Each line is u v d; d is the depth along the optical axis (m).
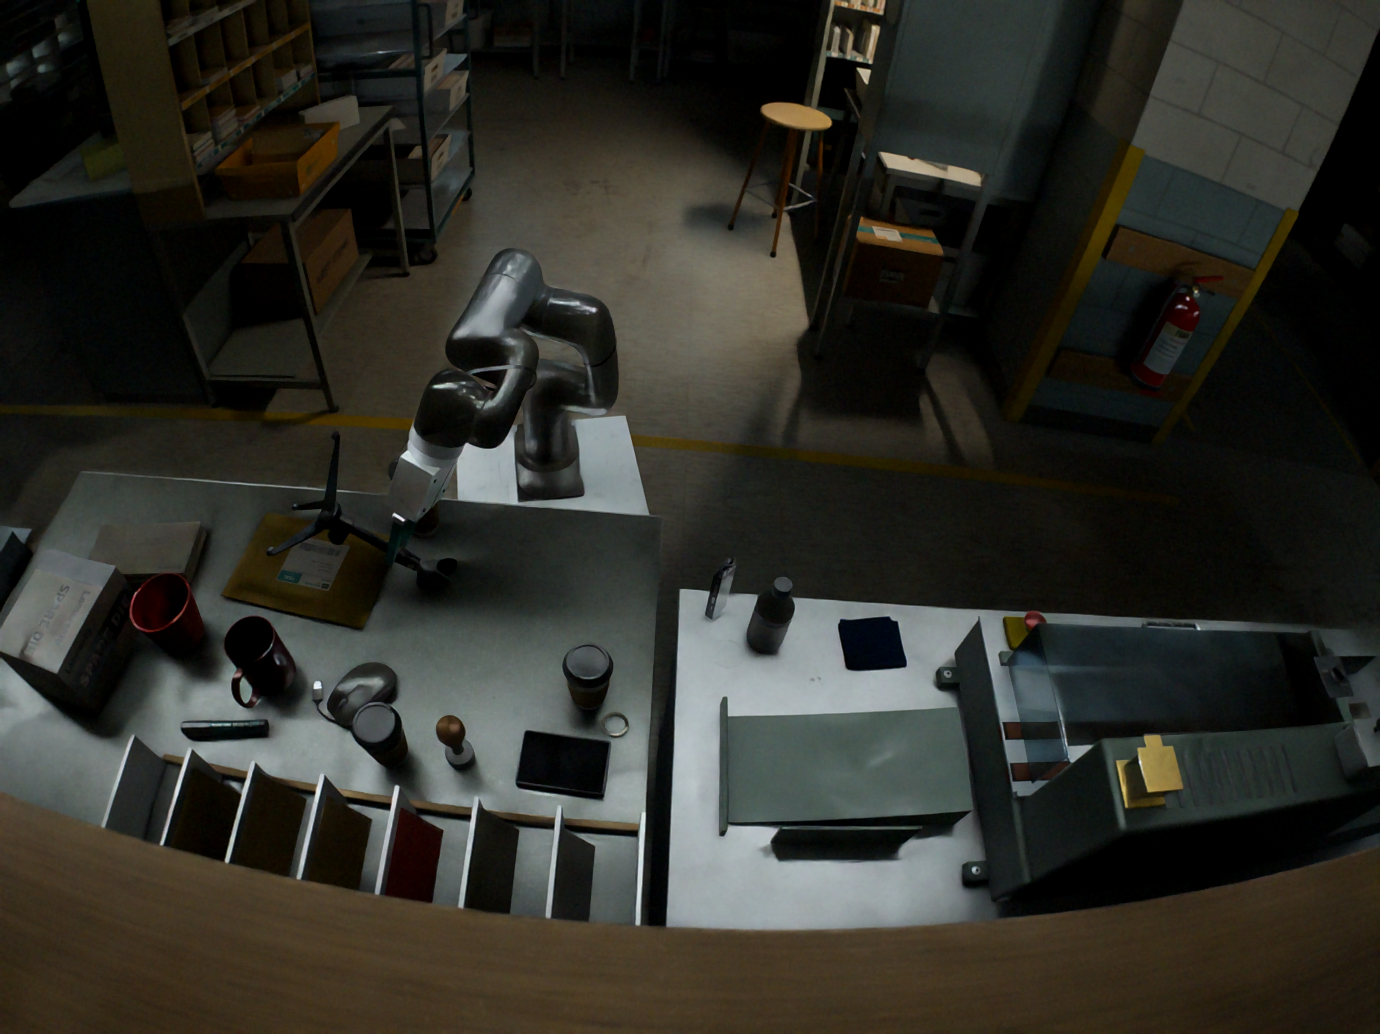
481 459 1.494
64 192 1.728
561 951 0.357
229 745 0.935
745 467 2.490
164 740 0.921
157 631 0.930
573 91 4.788
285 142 1.981
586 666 0.964
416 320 2.872
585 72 5.119
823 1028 0.338
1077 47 2.010
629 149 4.113
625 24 5.232
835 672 1.179
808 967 0.360
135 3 1.310
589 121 4.390
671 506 2.354
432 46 2.345
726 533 2.304
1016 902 0.945
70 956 0.299
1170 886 0.954
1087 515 2.508
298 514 1.208
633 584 1.181
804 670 1.177
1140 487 2.642
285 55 2.128
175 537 1.108
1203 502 2.635
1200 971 0.350
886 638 1.213
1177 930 0.369
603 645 1.107
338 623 1.084
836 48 2.978
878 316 3.162
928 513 2.434
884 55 2.019
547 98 4.661
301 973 0.328
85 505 1.171
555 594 1.156
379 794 0.925
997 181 2.475
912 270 2.578
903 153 2.202
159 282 2.039
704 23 5.197
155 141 1.648
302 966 0.330
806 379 2.819
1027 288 2.611
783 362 2.873
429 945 0.350
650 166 3.967
